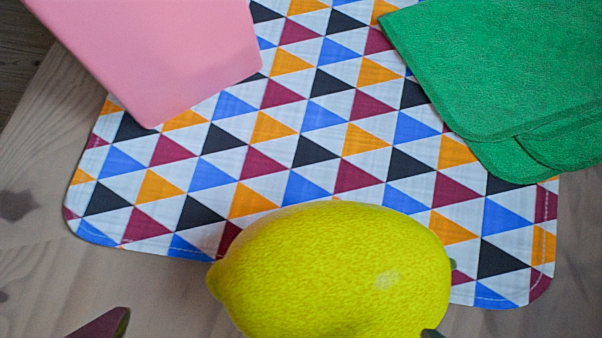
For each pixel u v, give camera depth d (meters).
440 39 0.284
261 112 0.282
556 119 0.261
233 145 0.276
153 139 0.280
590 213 0.254
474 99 0.269
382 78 0.286
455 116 0.269
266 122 0.280
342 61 0.291
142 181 0.271
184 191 0.267
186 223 0.261
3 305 0.255
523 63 0.275
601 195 0.257
